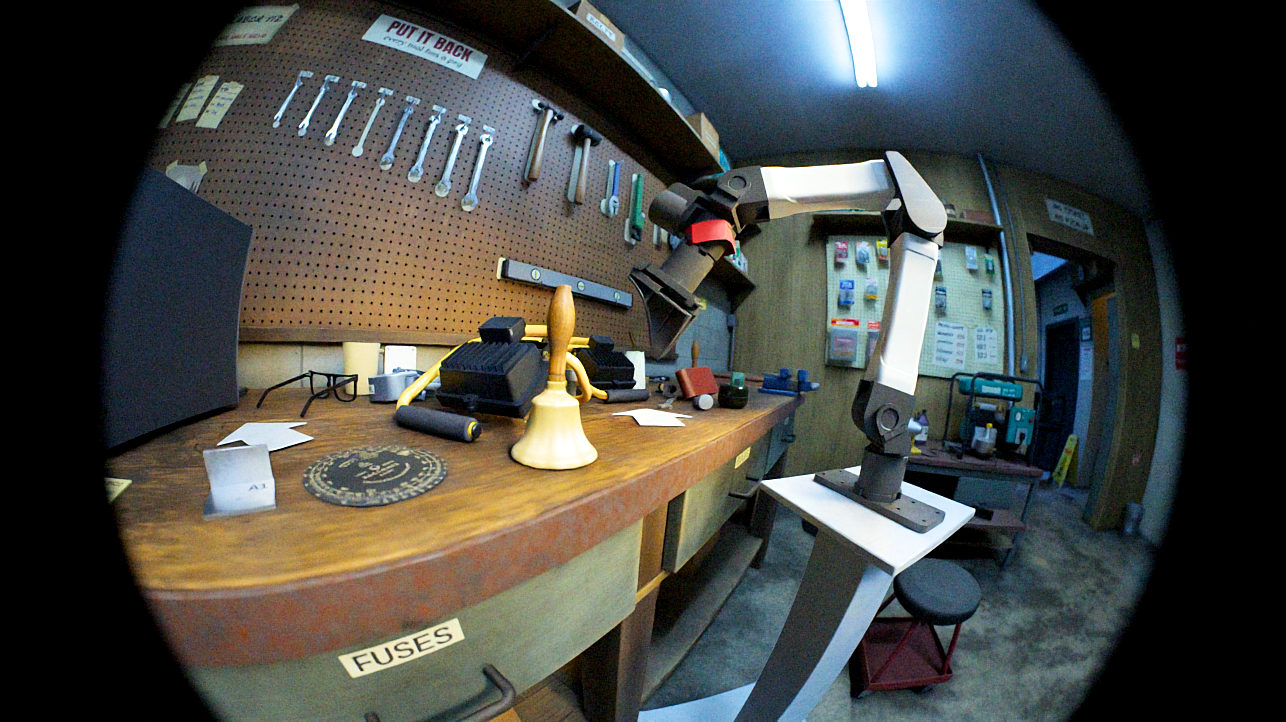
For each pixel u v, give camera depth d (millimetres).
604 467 273
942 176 1287
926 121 1039
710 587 986
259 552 55
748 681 672
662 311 419
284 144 233
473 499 181
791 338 2128
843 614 278
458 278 721
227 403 166
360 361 434
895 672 469
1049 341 1892
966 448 1117
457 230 690
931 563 612
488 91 627
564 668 585
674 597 931
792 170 327
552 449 259
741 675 703
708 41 1039
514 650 180
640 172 1281
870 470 314
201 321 104
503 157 745
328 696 50
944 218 234
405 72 402
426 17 340
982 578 772
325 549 86
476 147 666
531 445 261
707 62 1212
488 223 761
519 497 196
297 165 288
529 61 682
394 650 102
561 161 922
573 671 580
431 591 113
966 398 1368
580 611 244
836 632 278
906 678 425
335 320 471
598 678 388
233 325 174
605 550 268
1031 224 852
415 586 106
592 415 507
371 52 288
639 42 1093
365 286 520
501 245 810
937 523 229
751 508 1517
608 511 228
